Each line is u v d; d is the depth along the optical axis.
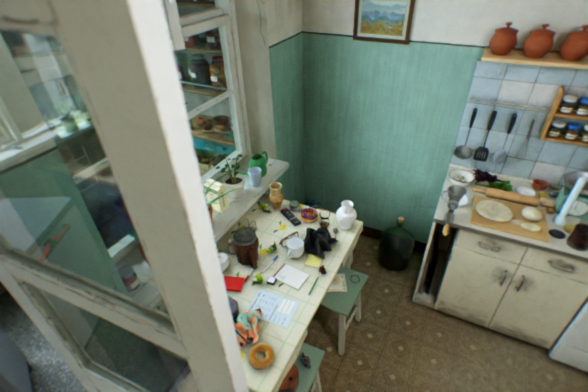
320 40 2.318
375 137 2.519
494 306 2.126
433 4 1.928
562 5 1.704
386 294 2.565
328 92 2.494
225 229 1.911
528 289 1.957
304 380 1.652
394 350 2.216
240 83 2.213
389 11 2.037
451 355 2.181
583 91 1.835
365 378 2.081
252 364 1.380
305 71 2.486
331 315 2.436
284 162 2.432
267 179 2.268
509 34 1.727
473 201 2.039
